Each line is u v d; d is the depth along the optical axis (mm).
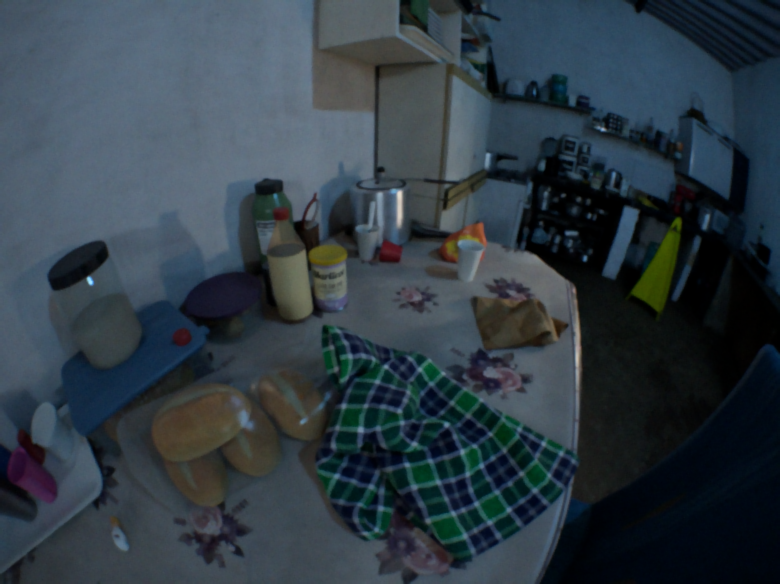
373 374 427
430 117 969
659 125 1783
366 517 279
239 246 723
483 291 781
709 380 1016
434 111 950
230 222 676
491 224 2241
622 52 1618
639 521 207
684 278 1877
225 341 577
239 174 654
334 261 616
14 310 186
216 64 474
